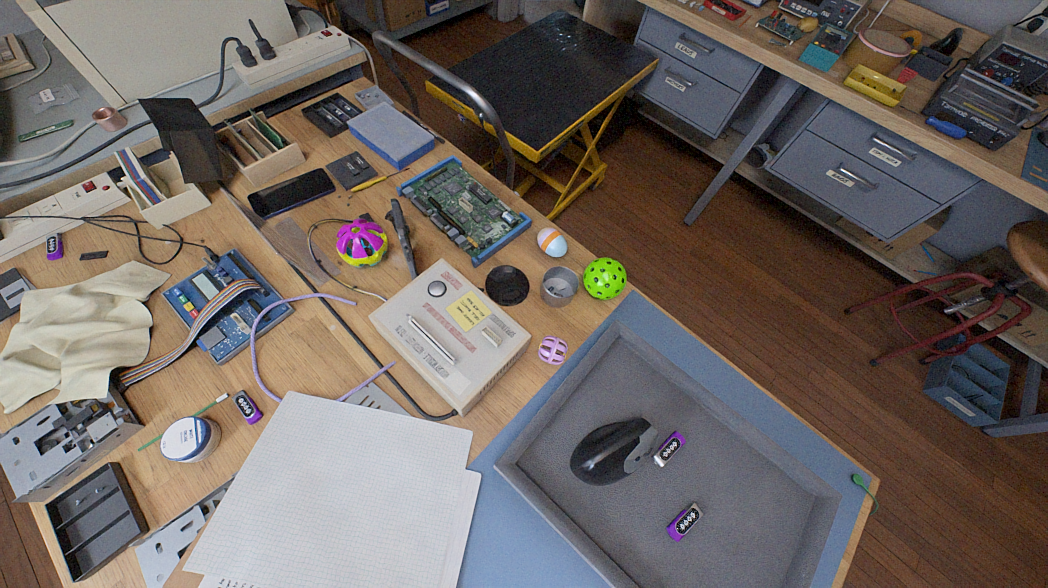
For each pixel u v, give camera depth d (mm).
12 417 500
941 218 1434
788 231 1820
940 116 992
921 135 997
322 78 889
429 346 531
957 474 1309
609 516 473
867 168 1152
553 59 1256
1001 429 1333
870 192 1184
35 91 757
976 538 1210
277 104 871
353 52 908
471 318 557
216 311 552
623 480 495
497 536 479
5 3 1390
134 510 452
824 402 1403
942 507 1250
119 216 669
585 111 1130
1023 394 1357
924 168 1058
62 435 485
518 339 547
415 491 492
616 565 433
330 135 805
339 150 796
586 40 1335
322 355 578
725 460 518
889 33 1105
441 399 560
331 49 879
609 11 1583
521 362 599
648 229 1752
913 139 1013
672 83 1414
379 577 436
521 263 692
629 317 652
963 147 962
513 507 497
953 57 1214
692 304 1569
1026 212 1389
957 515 1241
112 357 533
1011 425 1304
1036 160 961
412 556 454
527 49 1274
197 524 438
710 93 1342
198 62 802
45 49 819
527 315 640
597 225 1738
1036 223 1110
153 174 671
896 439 1354
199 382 543
